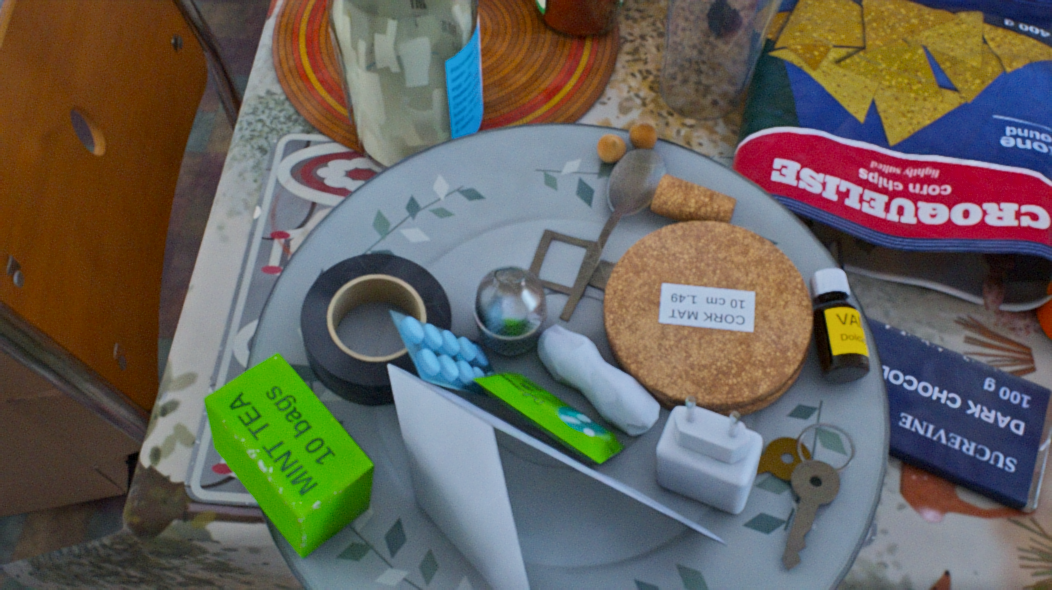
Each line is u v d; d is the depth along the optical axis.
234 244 0.586
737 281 0.477
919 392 0.525
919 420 0.516
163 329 1.438
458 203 0.527
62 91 0.682
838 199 0.563
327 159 0.619
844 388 0.468
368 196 0.525
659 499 0.446
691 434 0.402
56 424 1.090
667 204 0.506
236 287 0.569
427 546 0.430
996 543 0.493
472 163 0.539
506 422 0.434
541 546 0.434
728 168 0.535
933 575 0.486
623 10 0.692
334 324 0.476
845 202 0.563
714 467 0.409
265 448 0.393
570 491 0.447
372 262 0.477
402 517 0.437
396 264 0.478
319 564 0.422
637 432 0.453
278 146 0.625
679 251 0.488
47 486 1.229
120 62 0.762
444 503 0.416
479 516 0.392
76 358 0.627
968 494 0.506
